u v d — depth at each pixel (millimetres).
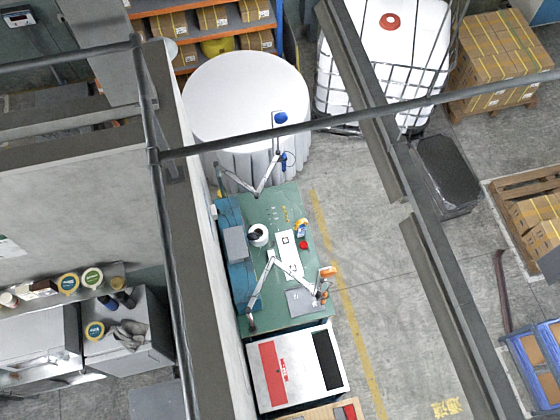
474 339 1600
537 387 3882
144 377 4143
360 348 4238
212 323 1754
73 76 5539
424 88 4370
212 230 2809
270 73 4645
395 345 4247
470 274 4530
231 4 4845
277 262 3100
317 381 3295
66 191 2293
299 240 3770
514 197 4742
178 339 1223
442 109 5383
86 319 3517
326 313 3514
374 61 4147
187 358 1204
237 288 3293
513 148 5148
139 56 1646
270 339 3422
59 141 2111
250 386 3267
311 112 5234
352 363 4182
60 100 5324
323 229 4746
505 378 1545
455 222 4769
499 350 4221
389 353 4217
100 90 5130
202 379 1668
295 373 3319
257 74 4641
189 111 4451
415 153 4790
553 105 5396
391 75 4278
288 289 3570
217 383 1662
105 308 3552
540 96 5454
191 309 1777
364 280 4512
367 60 2142
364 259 4604
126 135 2123
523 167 5043
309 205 4864
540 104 5404
